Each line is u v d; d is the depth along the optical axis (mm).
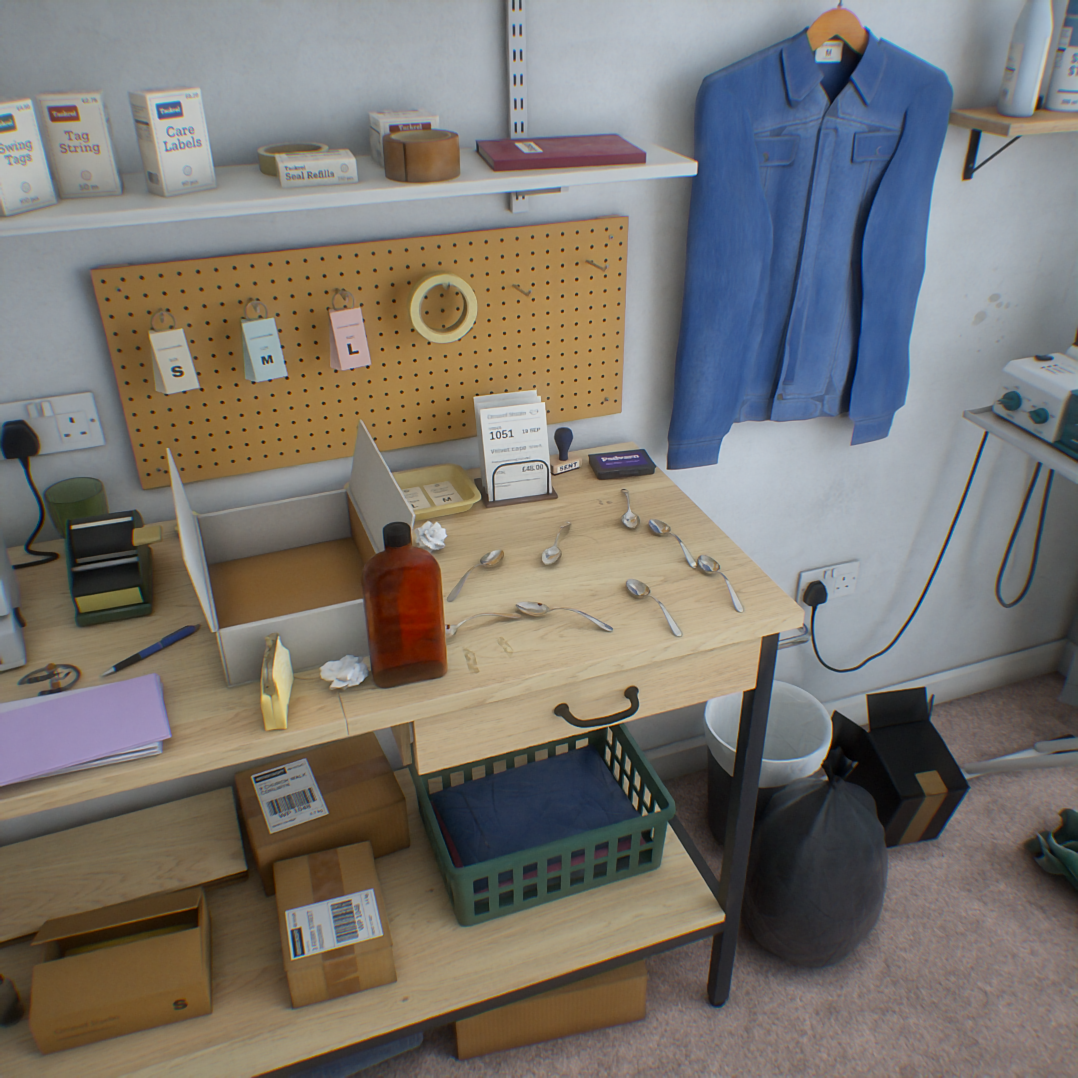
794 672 2323
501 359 1663
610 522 1588
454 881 1624
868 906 1818
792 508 2073
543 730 1344
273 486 1654
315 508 1501
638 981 1764
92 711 1180
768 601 1403
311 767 1836
